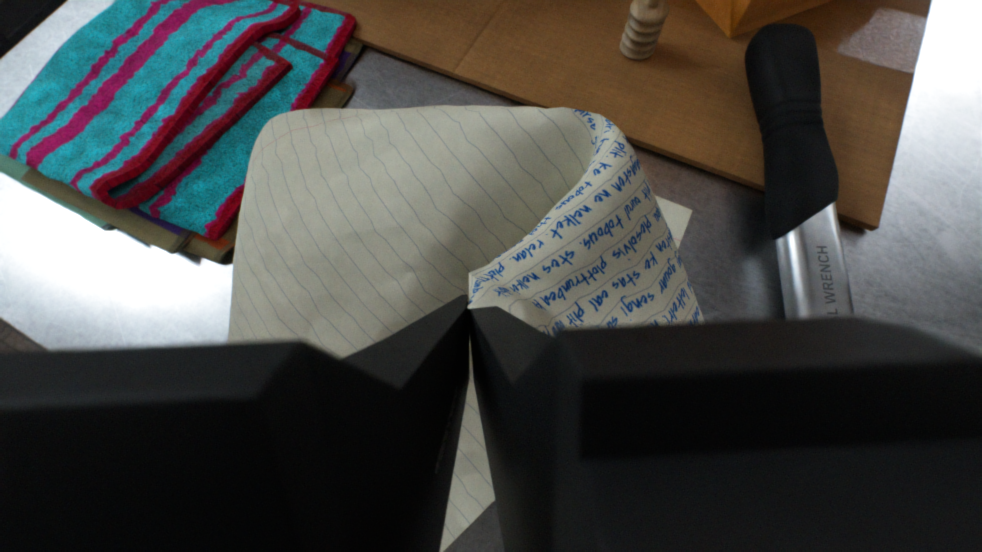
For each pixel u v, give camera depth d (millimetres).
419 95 237
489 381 65
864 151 199
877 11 231
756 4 214
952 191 195
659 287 111
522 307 89
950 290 179
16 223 224
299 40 242
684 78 222
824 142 177
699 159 204
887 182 193
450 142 136
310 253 150
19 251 217
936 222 190
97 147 199
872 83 214
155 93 211
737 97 216
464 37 244
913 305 177
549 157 132
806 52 189
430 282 141
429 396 58
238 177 211
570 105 221
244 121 218
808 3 230
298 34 244
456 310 84
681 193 204
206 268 206
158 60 219
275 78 222
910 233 189
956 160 200
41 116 209
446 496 70
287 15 243
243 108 215
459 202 135
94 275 209
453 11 252
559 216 106
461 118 139
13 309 205
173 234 204
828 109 210
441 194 136
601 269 106
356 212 146
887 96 210
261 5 248
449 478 72
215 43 222
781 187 177
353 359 56
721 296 184
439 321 76
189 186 205
